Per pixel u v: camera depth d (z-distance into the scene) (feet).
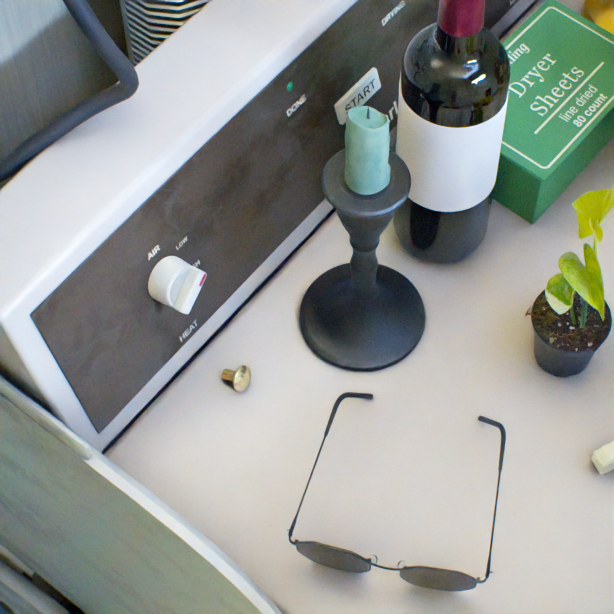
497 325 3.559
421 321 3.540
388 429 3.414
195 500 3.322
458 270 3.644
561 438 3.395
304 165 3.570
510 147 3.591
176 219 3.272
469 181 3.317
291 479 3.348
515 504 3.308
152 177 3.161
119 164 3.156
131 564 3.495
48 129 3.167
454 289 3.615
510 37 3.786
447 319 3.570
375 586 3.207
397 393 3.464
